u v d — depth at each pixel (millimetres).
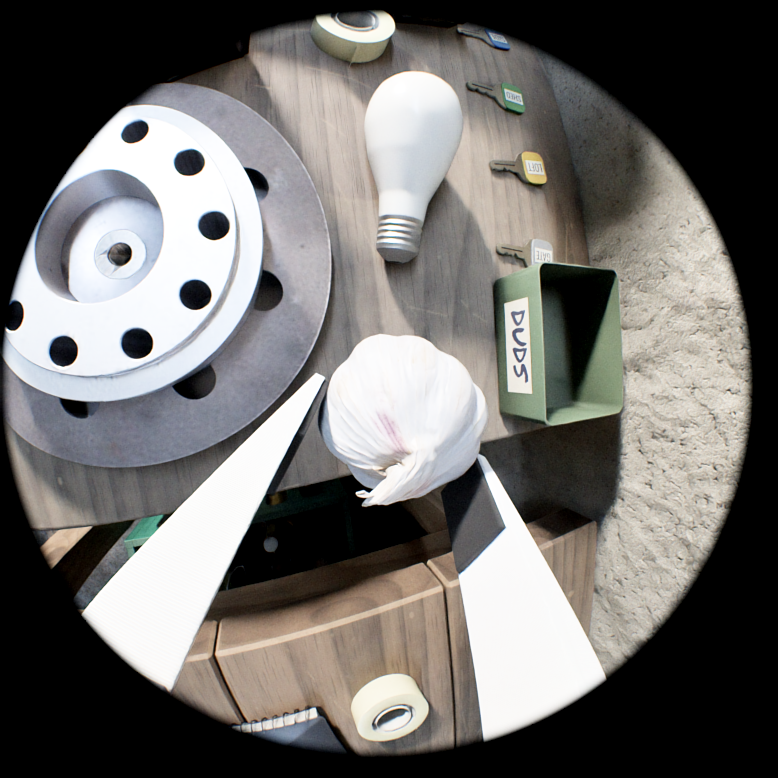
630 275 228
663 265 202
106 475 161
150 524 561
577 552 268
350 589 238
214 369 154
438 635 229
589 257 259
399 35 199
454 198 216
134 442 147
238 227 138
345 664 207
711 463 186
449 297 218
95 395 124
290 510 581
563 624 53
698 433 195
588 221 253
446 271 217
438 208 213
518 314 204
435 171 169
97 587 851
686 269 187
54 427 135
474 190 221
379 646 214
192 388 168
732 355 166
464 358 224
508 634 60
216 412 158
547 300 242
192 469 175
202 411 156
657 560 229
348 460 87
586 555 272
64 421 136
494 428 233
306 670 199
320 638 201
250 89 173
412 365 82
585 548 271
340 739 207
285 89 179
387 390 81
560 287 246
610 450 268
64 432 136
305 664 199
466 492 98
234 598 278
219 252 131
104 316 119
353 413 82
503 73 227
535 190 237
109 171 116
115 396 126
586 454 294
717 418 181
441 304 217
